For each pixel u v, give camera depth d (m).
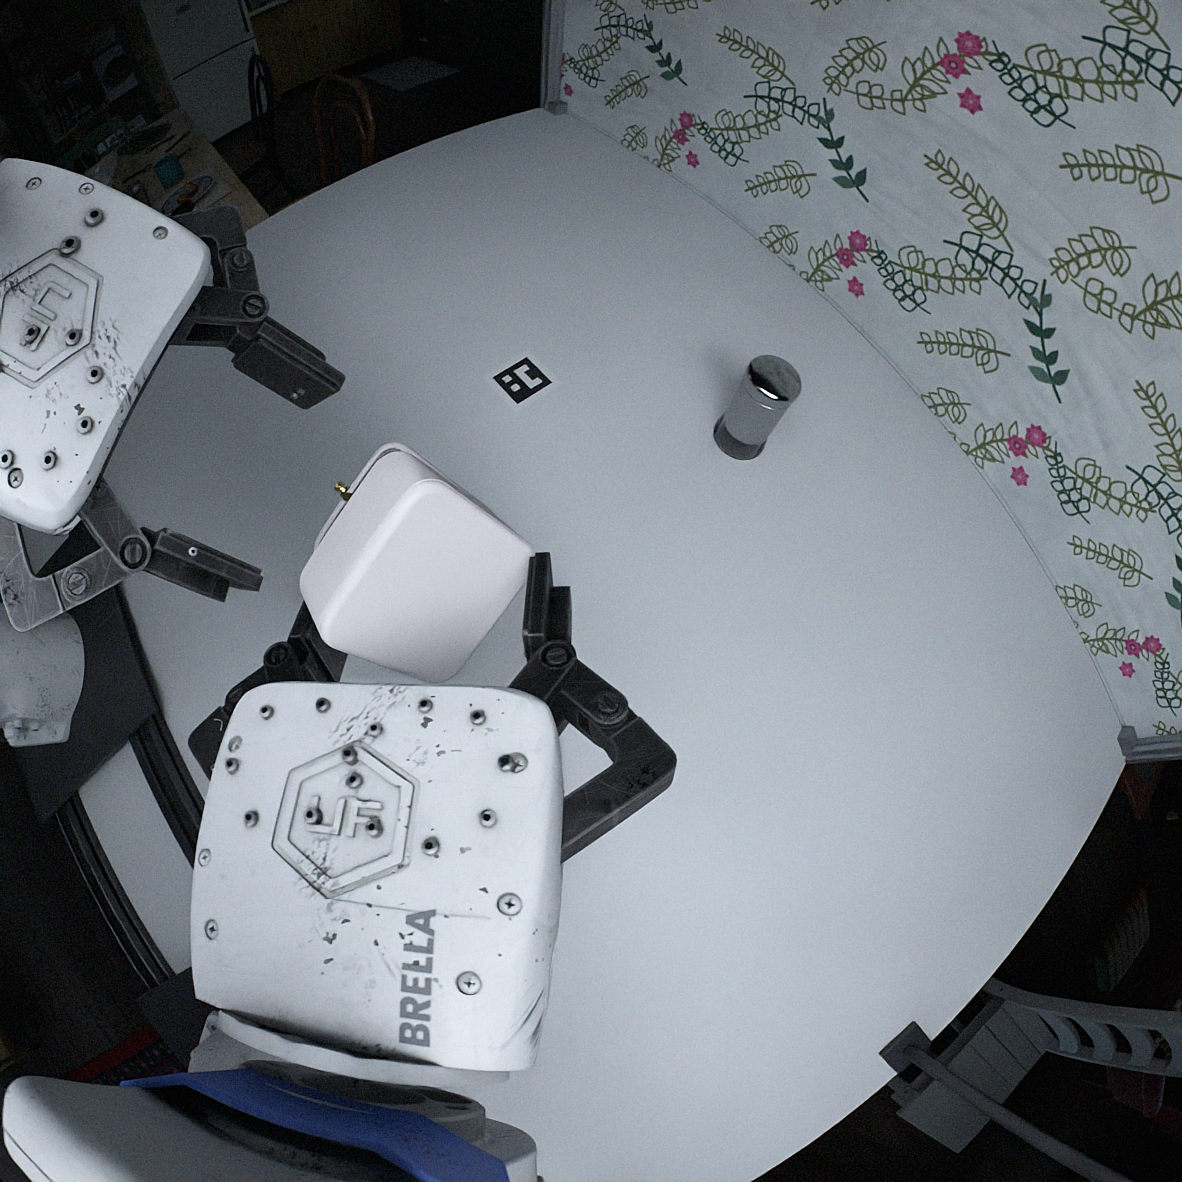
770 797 0.514
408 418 0.585
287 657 0.165
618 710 0.157
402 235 0.664
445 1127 0.072
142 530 0.124
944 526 0.612
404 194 0.693
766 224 0.678
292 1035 0.075
